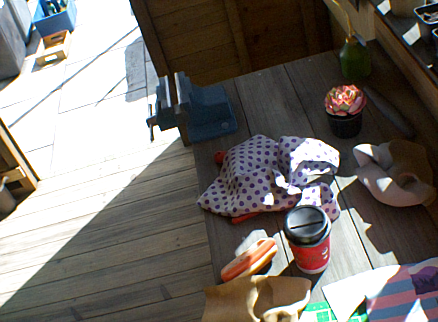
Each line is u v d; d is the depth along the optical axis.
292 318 0.887
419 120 1.211
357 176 1.091
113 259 2.341
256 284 0.987
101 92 3.380
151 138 1.333
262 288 0.984
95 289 2.243
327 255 0.972
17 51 3.863
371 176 1.066
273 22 2.431
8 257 2.514
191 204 2.465
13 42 3.811
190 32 2.412
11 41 3.771
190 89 1.313
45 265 2.416
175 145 2.799
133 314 2.103
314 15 2.353
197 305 2.061
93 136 3.056
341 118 1.193
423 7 1.053
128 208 2.550
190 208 2.446
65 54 3.848
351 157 1.184
